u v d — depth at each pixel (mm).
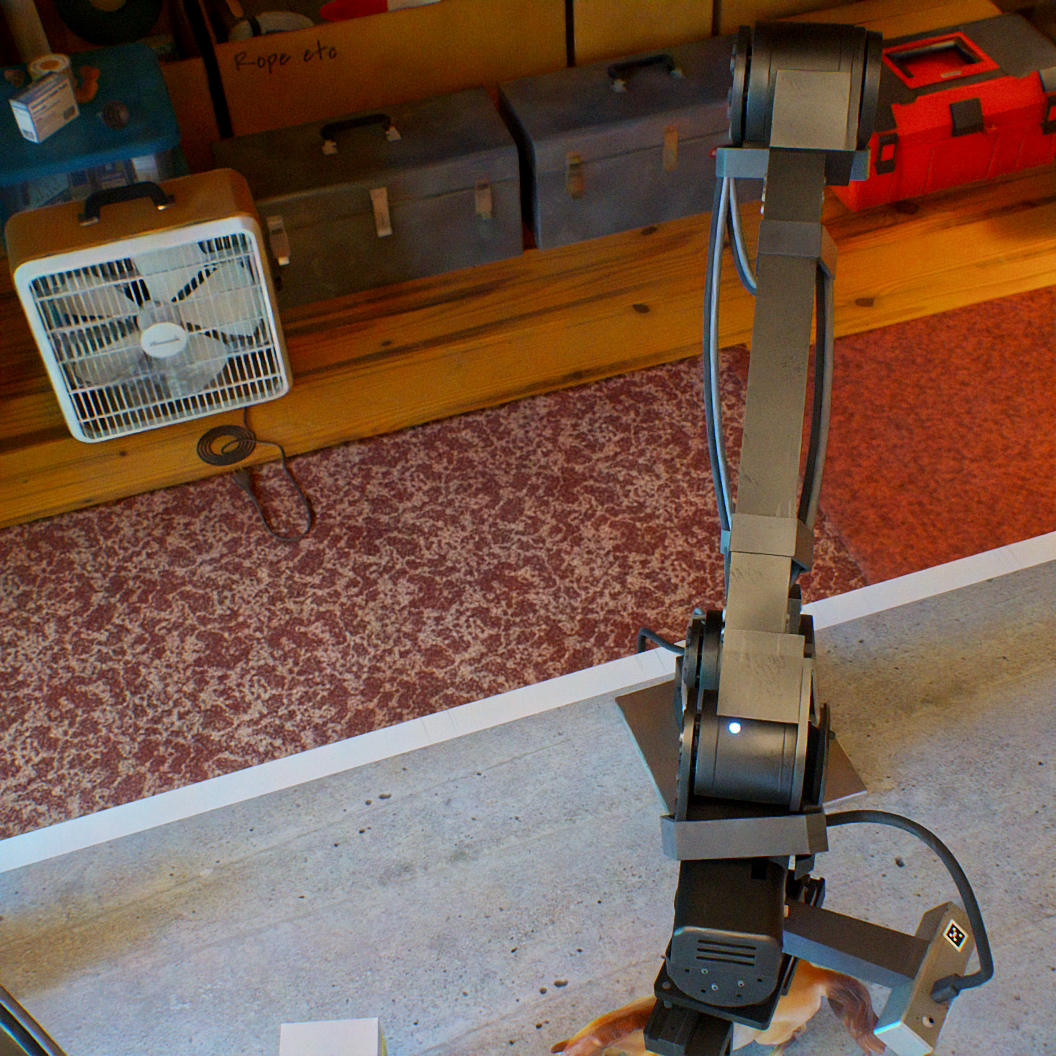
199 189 2309
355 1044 910
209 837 1156
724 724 776
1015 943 1066
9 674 2166
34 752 2071
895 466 2367
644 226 2829
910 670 1233
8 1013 670
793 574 839
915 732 1191
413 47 2765
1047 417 2426
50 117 2341
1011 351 2538
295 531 2332
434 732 1216
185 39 2879
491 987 1062
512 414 2489
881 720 1201
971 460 2369
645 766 1174
